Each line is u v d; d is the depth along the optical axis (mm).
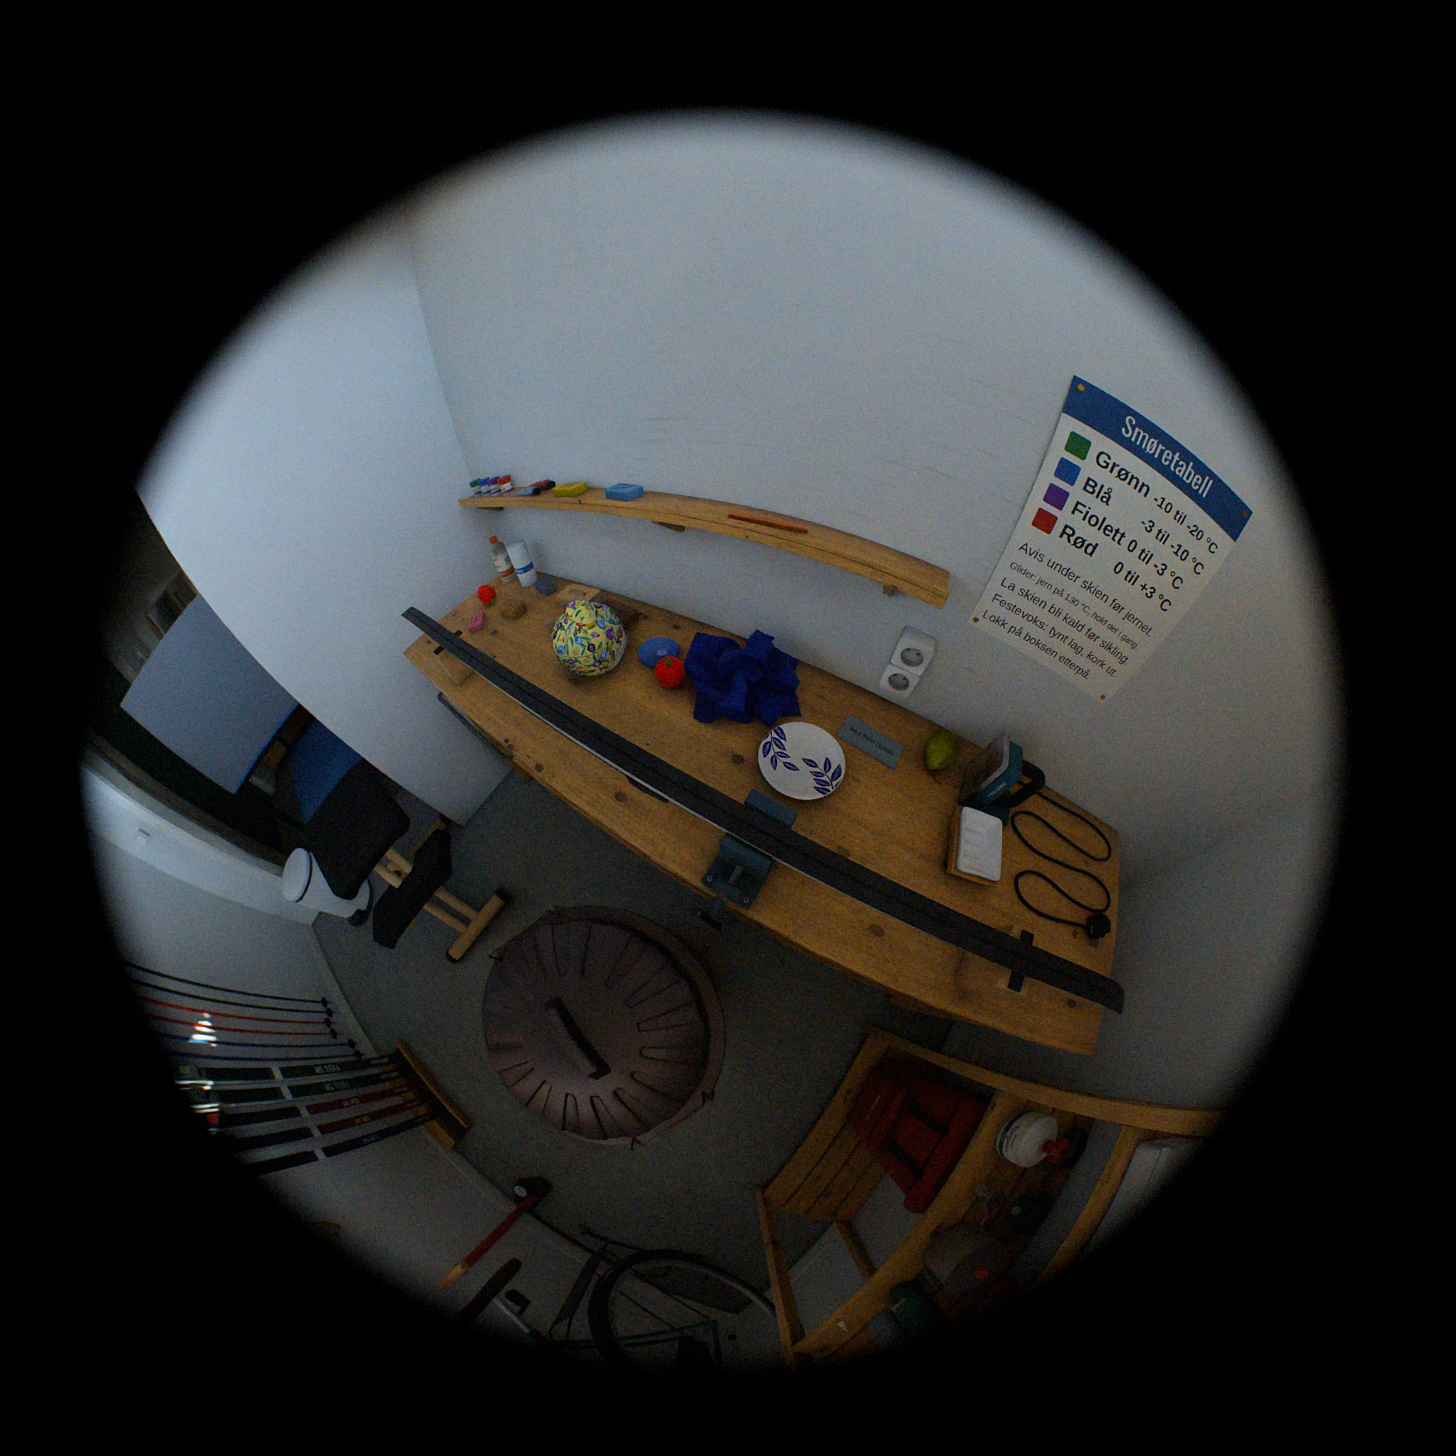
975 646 479
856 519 447
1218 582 126
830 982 1086
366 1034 794
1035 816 514
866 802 556
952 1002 367
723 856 469
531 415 527
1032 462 238
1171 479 114
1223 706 187
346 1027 731
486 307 291
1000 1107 296
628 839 530
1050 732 480
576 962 541
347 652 695
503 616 868
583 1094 398
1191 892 296
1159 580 201
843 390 302
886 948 426
